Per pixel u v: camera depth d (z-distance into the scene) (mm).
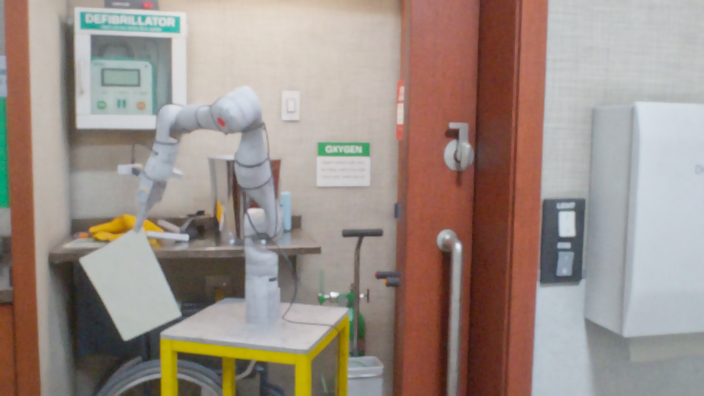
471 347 1137
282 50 2545
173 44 2269
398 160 2687
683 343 1035
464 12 1093
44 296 1958
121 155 2442
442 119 1101
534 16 967
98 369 2496
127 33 2231
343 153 2636
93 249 2048
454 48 1094
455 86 1101
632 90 1030
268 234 1891
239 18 2495
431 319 1131
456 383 1091
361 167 2659
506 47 1002
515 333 1009
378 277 2315
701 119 928
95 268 1950
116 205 2455
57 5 2178
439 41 1087
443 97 1098
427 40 1082
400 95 2551
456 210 1123
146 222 2255
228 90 2510
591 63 1008
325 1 2566
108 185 2441
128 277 1950
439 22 1084
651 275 924
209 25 2472
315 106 2596
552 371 1041
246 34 2507
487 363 1076
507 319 1015
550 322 1032
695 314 959
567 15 991
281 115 2568
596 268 1010
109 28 2215
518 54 977
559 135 1007
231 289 2586
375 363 2470
